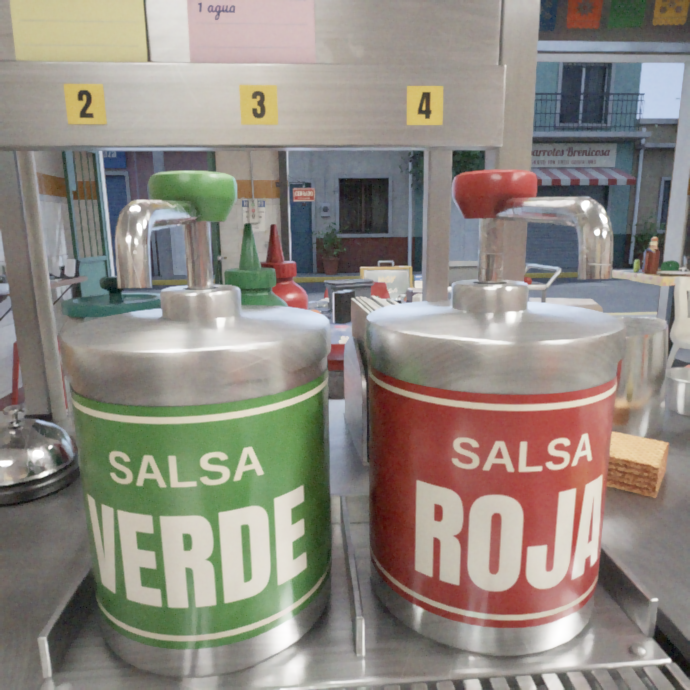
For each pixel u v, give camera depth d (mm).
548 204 183
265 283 417
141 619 220
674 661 271
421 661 235
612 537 342
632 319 534
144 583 216
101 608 238
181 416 199
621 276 4342
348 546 287
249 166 4520
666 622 273
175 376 194
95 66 306
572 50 4432
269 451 215
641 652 237
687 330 3270
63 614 241
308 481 235
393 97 322
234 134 319
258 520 217
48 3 308
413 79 320
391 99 322
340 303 2089
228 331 217
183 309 231
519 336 207
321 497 248
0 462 388
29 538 349
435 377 217
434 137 328
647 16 4214
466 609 231
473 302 244
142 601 218
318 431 239
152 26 318
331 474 435
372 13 325
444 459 221
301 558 237
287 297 499
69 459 421
